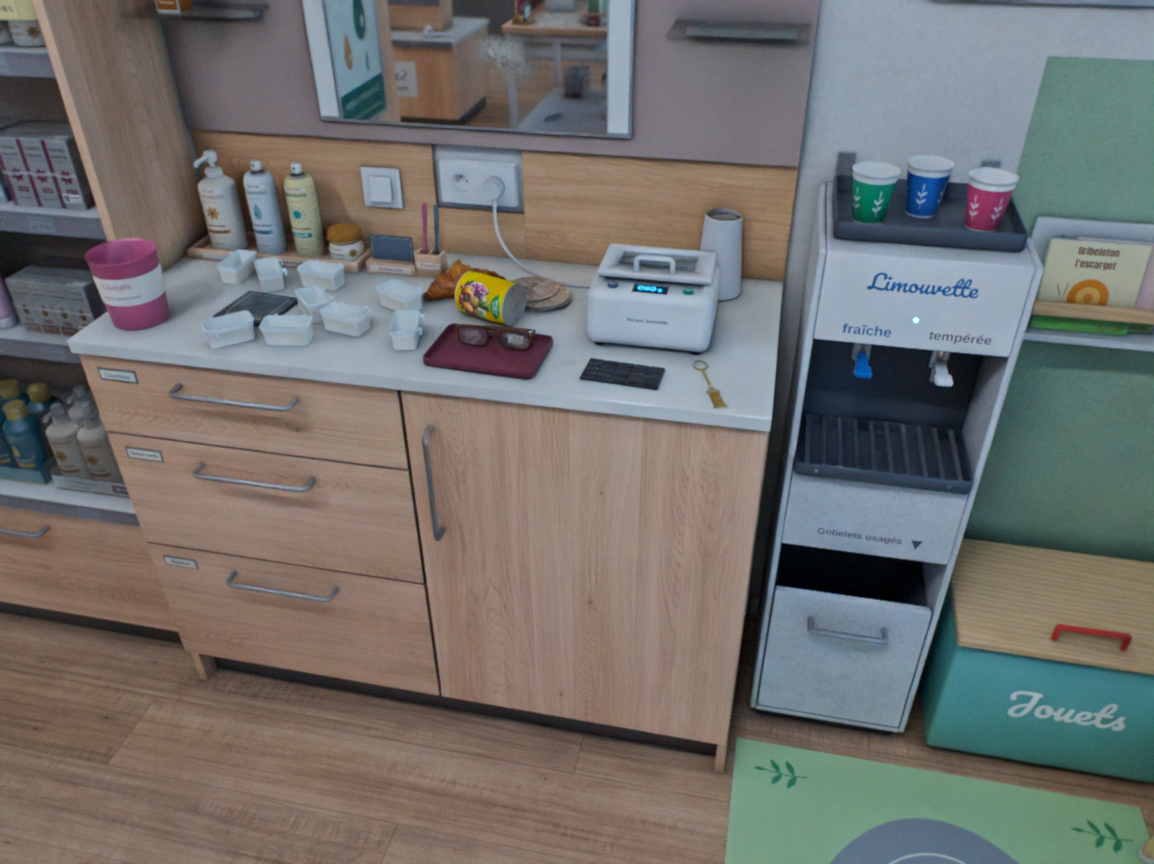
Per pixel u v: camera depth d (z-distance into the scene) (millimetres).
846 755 1956
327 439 1612
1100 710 1782
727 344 1572
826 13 1512
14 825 1833
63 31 1511
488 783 1905
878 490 1616
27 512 1980
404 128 1752
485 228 1846
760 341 1580
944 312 1410
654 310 1500
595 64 1601
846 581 2112
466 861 1765
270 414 1608
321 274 1734
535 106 1664
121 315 1605
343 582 1814
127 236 1718
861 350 1539
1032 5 1445
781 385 1915
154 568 1995
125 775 1926
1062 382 1780
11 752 1974
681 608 1658
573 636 1759
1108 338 1636
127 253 1644
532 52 1612
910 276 1390
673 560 1598
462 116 1703
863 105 1579
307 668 1995
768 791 1885
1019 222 1418
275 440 1640
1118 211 1586
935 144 1589
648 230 1775
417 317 1606
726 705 1776
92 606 2120
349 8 1637
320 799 1877
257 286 1770
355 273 1816
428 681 1931
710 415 1403
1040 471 1897
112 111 1642
